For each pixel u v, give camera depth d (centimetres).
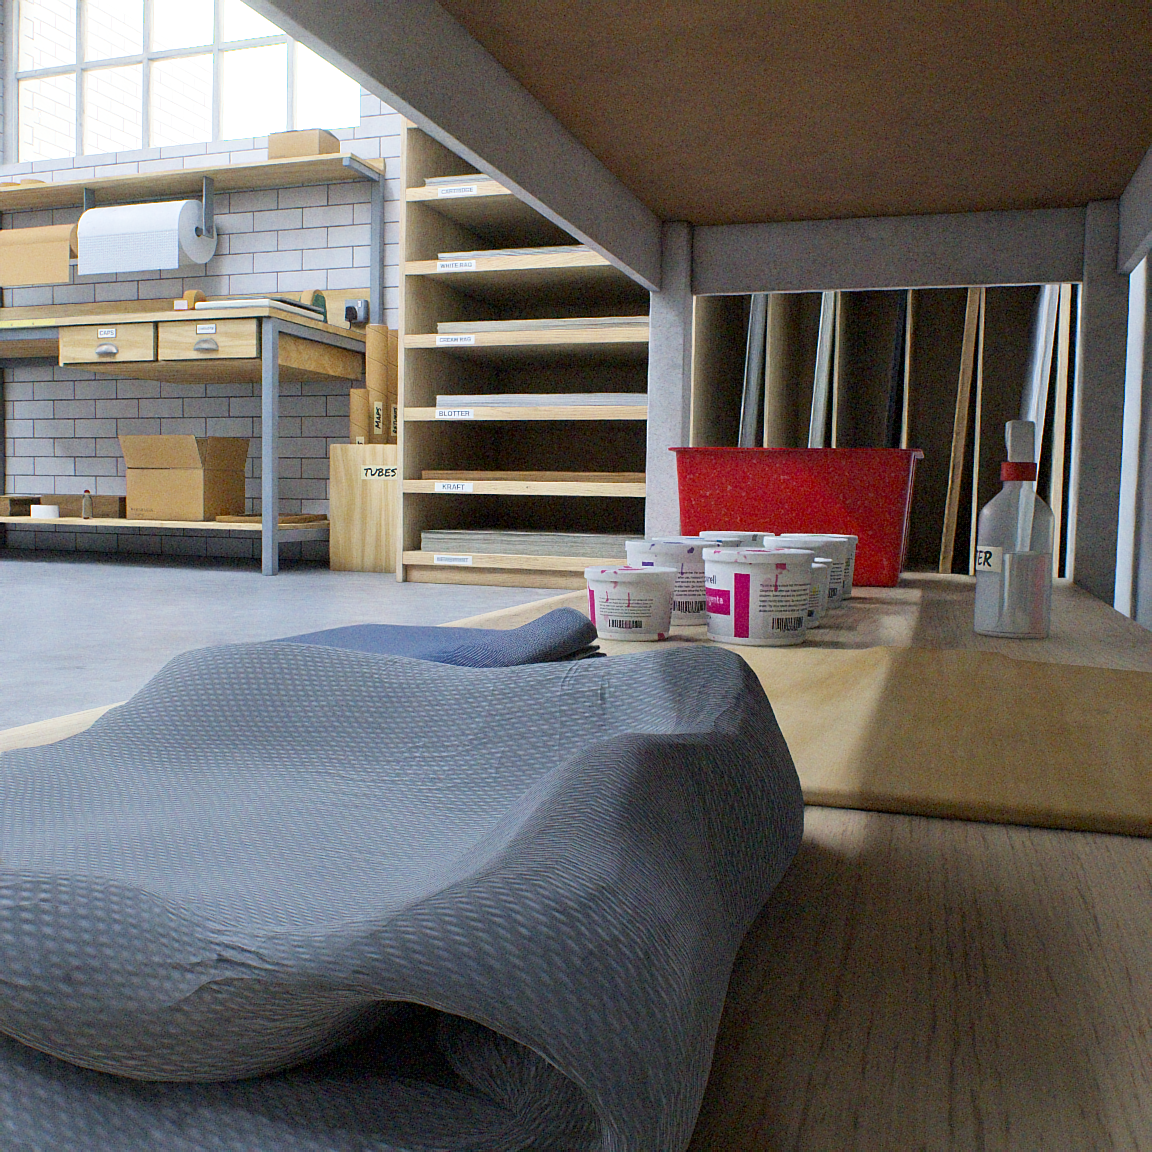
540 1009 16.9
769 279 209.7
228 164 431.2
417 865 33.3
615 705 39.7
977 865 40.4
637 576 100.4
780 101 144.9
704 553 102.9
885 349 384.3
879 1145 22.6
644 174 179.7
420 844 35.5
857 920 34.9
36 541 506.9
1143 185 162.4
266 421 374.4
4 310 501.7
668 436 212.9
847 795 47.4
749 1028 27.6
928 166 171.5
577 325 342.9
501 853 23.3
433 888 28.8
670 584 102.7
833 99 143.6
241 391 467.4
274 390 374.4
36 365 495.7
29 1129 19.2
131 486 417.6
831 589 134.6
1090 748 56.0
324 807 39.3
